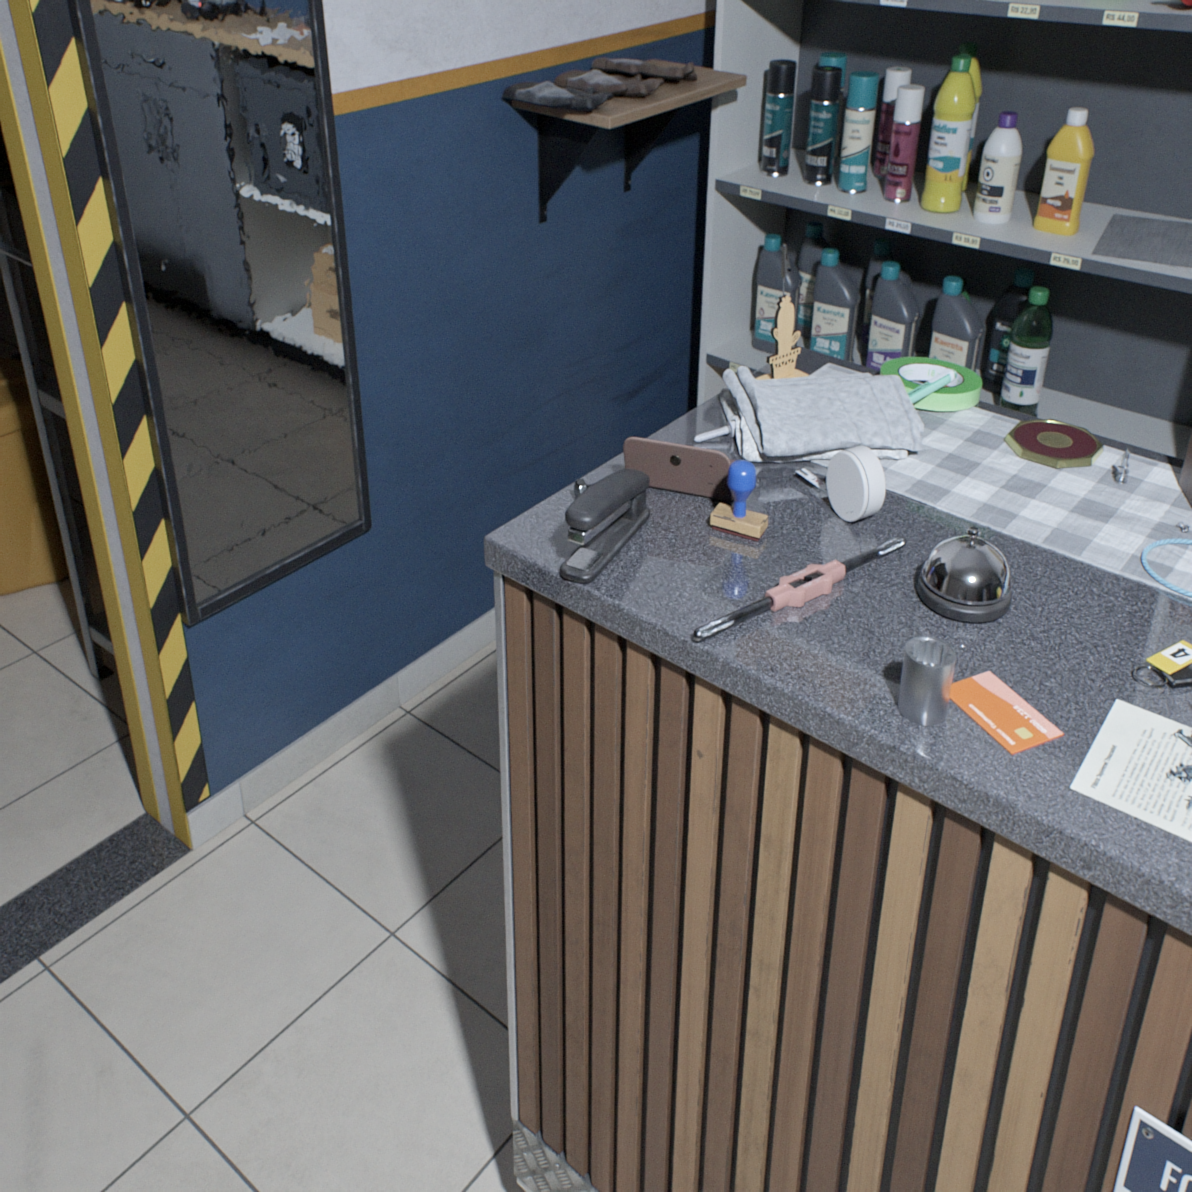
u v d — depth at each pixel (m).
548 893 1.347
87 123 1.731
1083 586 1.134
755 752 1.059
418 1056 1.890
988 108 2.619
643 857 1.212
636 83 2.392
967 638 1.063
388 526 2.425
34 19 1.644
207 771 2.228
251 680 2.250
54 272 1.849
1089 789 0.905
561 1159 1.515
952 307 2.566
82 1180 1.738
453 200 2.325
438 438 2.471
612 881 1.261
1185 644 1.043
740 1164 1.271
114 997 1.986
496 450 2.629
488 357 2.525
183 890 2.171
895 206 2.544
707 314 2.857
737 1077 1.242
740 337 2.984
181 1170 1.746
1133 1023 0.908
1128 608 1.104
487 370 2.534
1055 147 2.333
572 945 1.348
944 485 1.293
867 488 1.193
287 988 1.996
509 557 1.184
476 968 2.027
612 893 1.268
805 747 1.031
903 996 1.040
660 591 1.120
